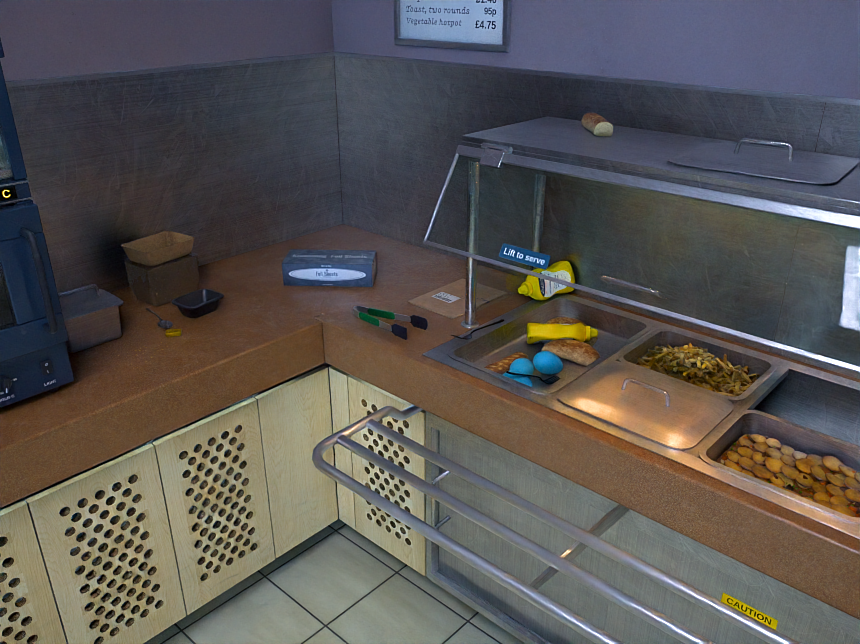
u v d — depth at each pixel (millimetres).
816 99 1663
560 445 1641
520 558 1970
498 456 1855
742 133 1797
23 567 1702
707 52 1796
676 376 1898
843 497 1443
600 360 1870
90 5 2029
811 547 1312
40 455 1607
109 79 2119
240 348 1953
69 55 2027
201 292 2200
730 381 1848
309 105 2653
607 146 1721
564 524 1488
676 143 1749
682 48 1834
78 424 1651
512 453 1818
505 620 2072
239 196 2548
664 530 1577
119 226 2266
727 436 1594
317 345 2119
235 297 2264
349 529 2618
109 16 2073
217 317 2131
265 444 2144
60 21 1986
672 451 1519
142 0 2126
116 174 2213
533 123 1991
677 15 1817
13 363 1637
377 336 2016
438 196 2541
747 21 1715
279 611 2281
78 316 1891
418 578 2404
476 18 2203
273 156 2603
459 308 2171
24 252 1556
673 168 1523
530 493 1866
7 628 1839
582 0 1970
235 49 2383
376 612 2276
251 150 2530
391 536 2300
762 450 1571
